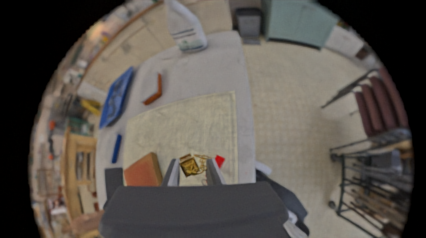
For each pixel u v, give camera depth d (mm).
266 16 479
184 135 231
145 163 224
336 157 664
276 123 864
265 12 438
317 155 784
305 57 737
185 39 178
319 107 758
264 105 882
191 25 132
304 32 476
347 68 564
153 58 274
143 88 234
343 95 450
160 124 245
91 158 1645
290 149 842
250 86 904
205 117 221
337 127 717
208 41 224
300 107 808
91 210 1751
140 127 263
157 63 265
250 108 207
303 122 808
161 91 247
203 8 379
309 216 793
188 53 238
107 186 303
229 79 211
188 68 235
